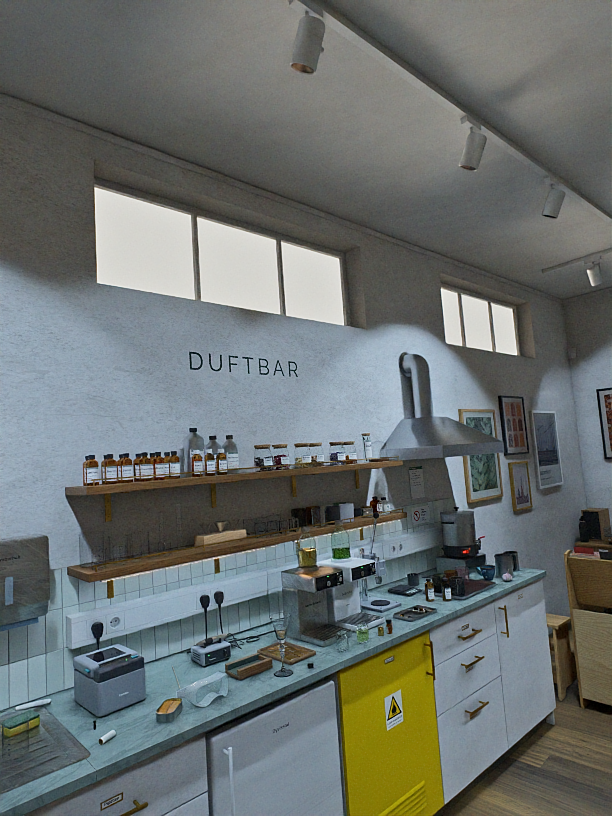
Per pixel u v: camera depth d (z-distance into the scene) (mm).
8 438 1908
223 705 1716
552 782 2637
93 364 2146
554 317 5350
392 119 2359
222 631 2295
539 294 5143
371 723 2128
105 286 2219
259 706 1751
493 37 1925
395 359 3498
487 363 4318
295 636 2303
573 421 5360
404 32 1874
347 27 1796
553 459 4889
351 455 2925
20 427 1938
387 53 1942
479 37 1921
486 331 4688
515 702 2873
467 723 2559
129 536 2162
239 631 2449
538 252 4129
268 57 1947
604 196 3251
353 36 1834
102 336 2185
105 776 1406
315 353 3005
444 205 3225
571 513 5066
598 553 3346
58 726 1643
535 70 2111
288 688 1838
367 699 2129
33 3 1660
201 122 2290
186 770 1588
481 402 4180
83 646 1984
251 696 1768
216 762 1662
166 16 1741
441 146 2595
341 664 2017
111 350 2204
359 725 2082
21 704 1828
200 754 1624
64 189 2152
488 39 1933
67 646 1935
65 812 1359
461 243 3842
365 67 2031
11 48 1827
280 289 3070
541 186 3069
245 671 1916
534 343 4962
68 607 1966
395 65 1985
